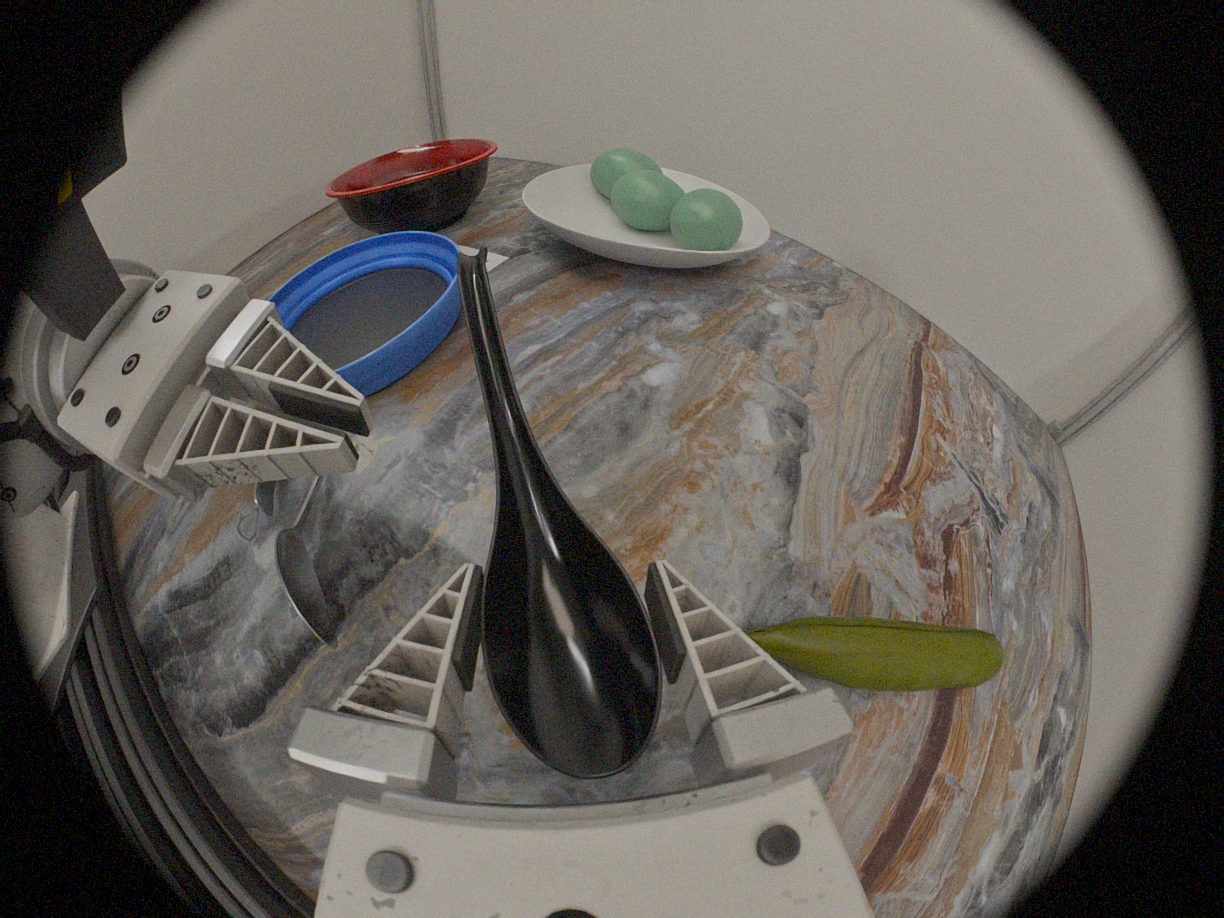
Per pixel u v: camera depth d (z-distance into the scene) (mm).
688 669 69
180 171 145
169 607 108
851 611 151
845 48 153
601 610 100
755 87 237
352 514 157
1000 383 288
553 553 108
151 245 162
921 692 126
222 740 83
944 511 185
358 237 304
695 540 166
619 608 94
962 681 101
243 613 121
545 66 301
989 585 157
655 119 320
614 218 313
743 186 342
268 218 298
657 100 298
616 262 281
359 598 137
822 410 216
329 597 135
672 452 190
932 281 286
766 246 337
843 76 180
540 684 88
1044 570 162
